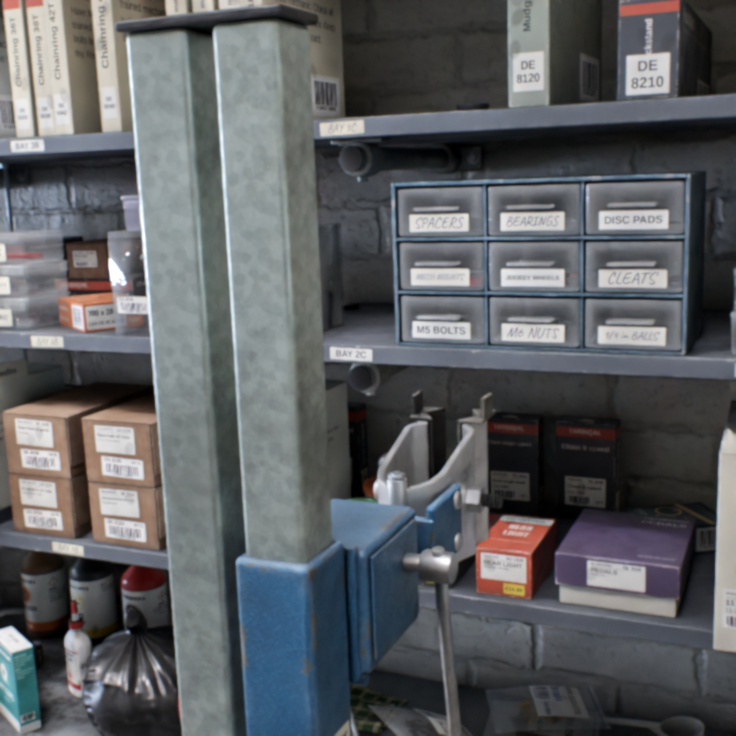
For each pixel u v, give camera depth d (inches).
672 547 41.97
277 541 22.83
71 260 55.77
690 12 38.30
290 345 21.73
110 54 45.53
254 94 20.89
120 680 53.85
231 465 23.79
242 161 21.30
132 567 64.05
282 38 20.63
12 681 55.51
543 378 53.95
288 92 20.97
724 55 47.35
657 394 51.70
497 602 42.73
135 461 49.47
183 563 24.03
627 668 55.32
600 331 39.08
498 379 54.97
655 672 54.71
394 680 60.23
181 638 24.50
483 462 34.46
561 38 39.25
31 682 55.77
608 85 49.70
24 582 67.03
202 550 23.73
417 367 56.79
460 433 33.92
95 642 66.05
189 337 22.70
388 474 31.71
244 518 24.46
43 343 49.88
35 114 48.04
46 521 52.57
